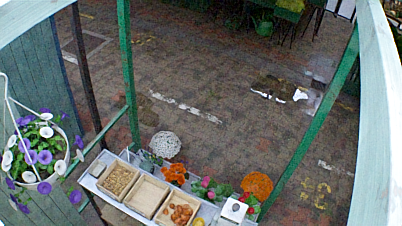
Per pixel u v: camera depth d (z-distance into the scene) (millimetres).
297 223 2638
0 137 1105
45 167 801
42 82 2227
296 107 3848
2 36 384
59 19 5083
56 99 2496
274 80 4217
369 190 224
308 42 5211
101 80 3857
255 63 4474
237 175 3007
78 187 2679
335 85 1316
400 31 4444
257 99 3880
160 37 4756
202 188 1903
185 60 4343
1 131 1102
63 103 2617
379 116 273
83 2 5671
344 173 3115
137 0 5802
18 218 1362
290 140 3417
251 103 3811
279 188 2067
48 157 775
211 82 4032
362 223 206
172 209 1727
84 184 1775
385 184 195
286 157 3229
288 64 4568
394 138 222
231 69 4293
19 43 1802
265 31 5052
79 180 1774
